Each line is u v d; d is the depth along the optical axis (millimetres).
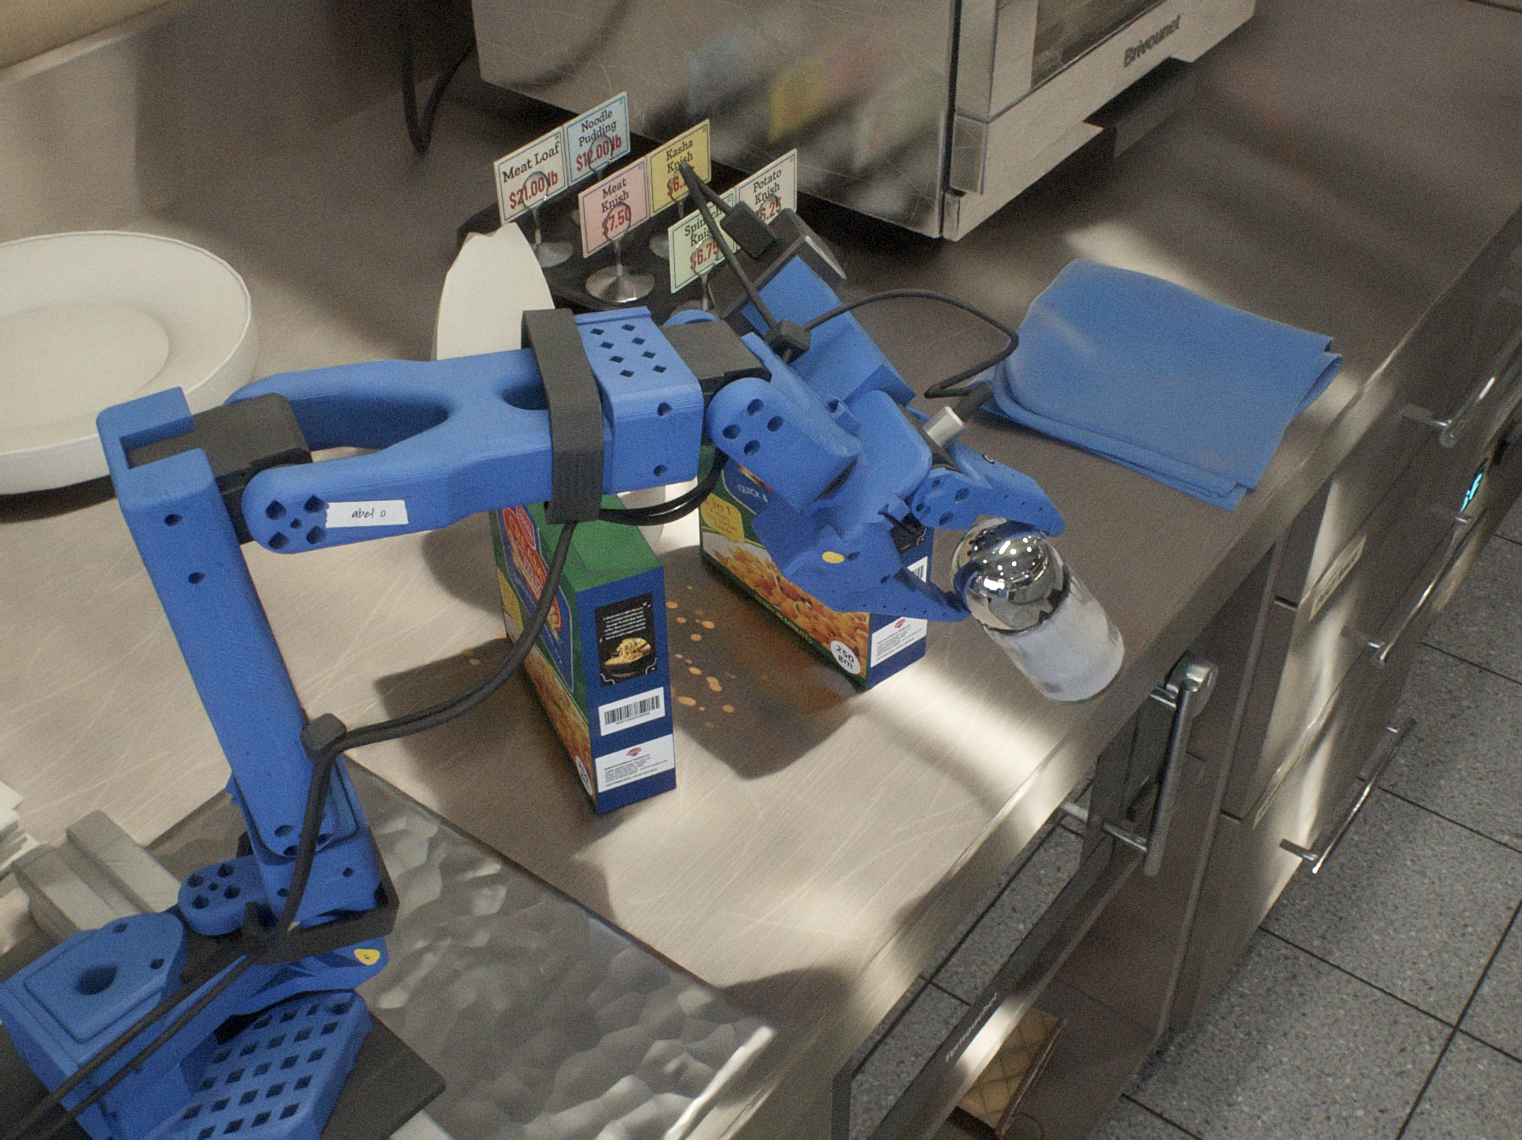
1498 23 1383
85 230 1122
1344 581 1325
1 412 939
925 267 1099
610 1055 657
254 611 476
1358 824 1935
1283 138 1232
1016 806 755
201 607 466
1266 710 1295
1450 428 1227
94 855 682
